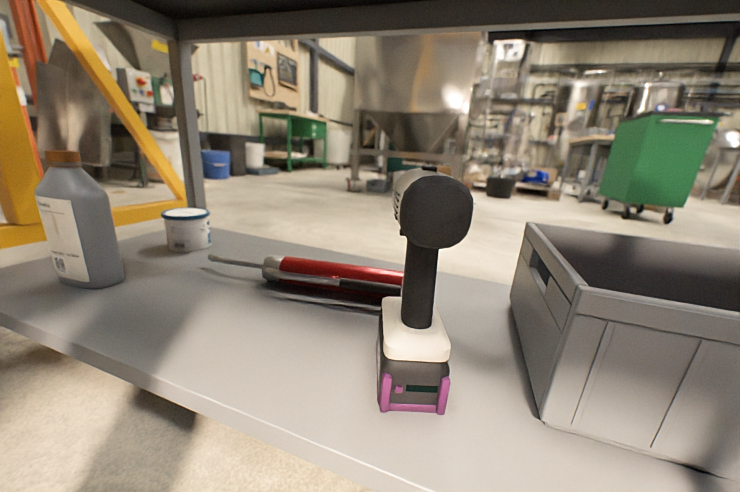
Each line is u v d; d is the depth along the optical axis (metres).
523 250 0.524
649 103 7.304
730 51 7.471
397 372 0.310
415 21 0.605
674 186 2.555
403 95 2.744
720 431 0.263
